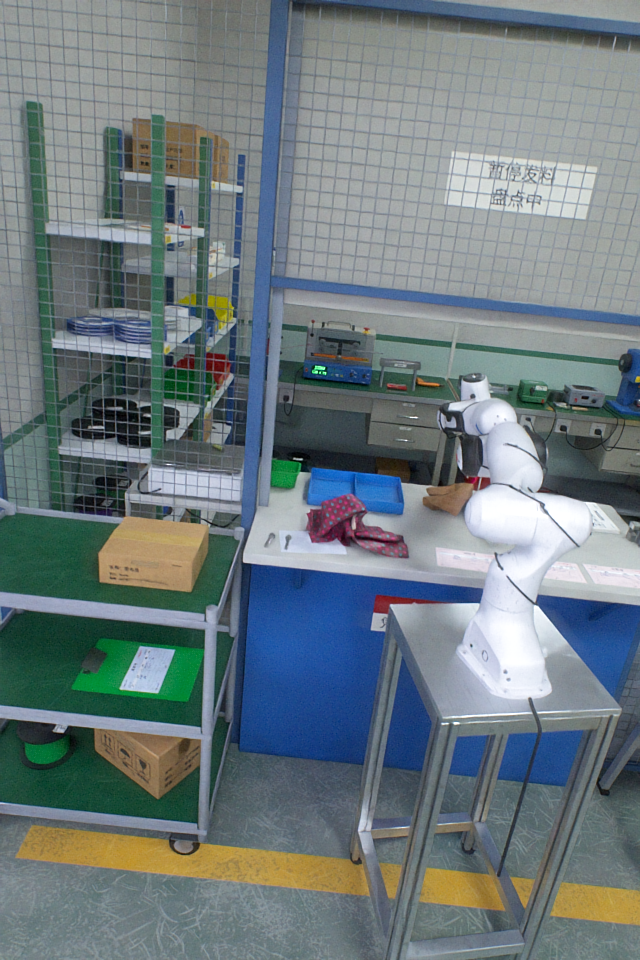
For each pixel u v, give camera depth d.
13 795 1.854
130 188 2.958
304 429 4.702
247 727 2.245
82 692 1.774
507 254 1.719
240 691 2.233
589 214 1.642
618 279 1.731
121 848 1.912
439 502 2.096
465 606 1.655
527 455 1.438
